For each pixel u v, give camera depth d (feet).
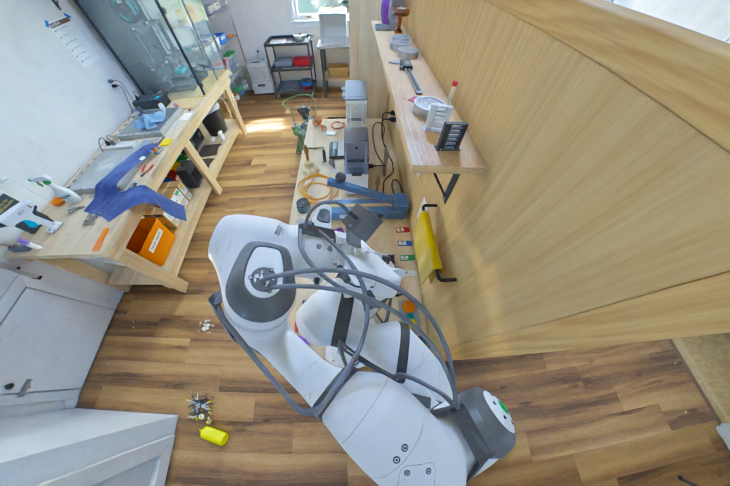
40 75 3.566
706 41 0.392
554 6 0.702
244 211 7.023
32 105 3.493
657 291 0.493
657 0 4.767
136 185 4.069
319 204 1.076
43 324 3.656
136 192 3.946
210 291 5.631
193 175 6.255
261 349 1.059
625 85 0.534
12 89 3.198
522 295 1.025
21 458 1.864
